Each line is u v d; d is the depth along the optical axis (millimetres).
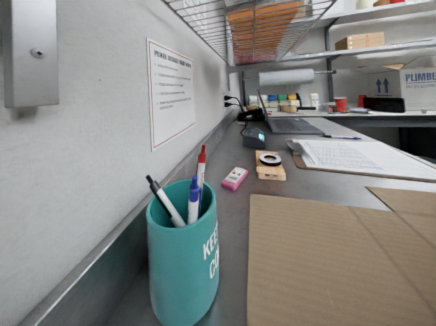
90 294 130
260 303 146
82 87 153
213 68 681
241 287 162
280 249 194
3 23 100
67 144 138
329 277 163
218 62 792
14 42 98
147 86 247
